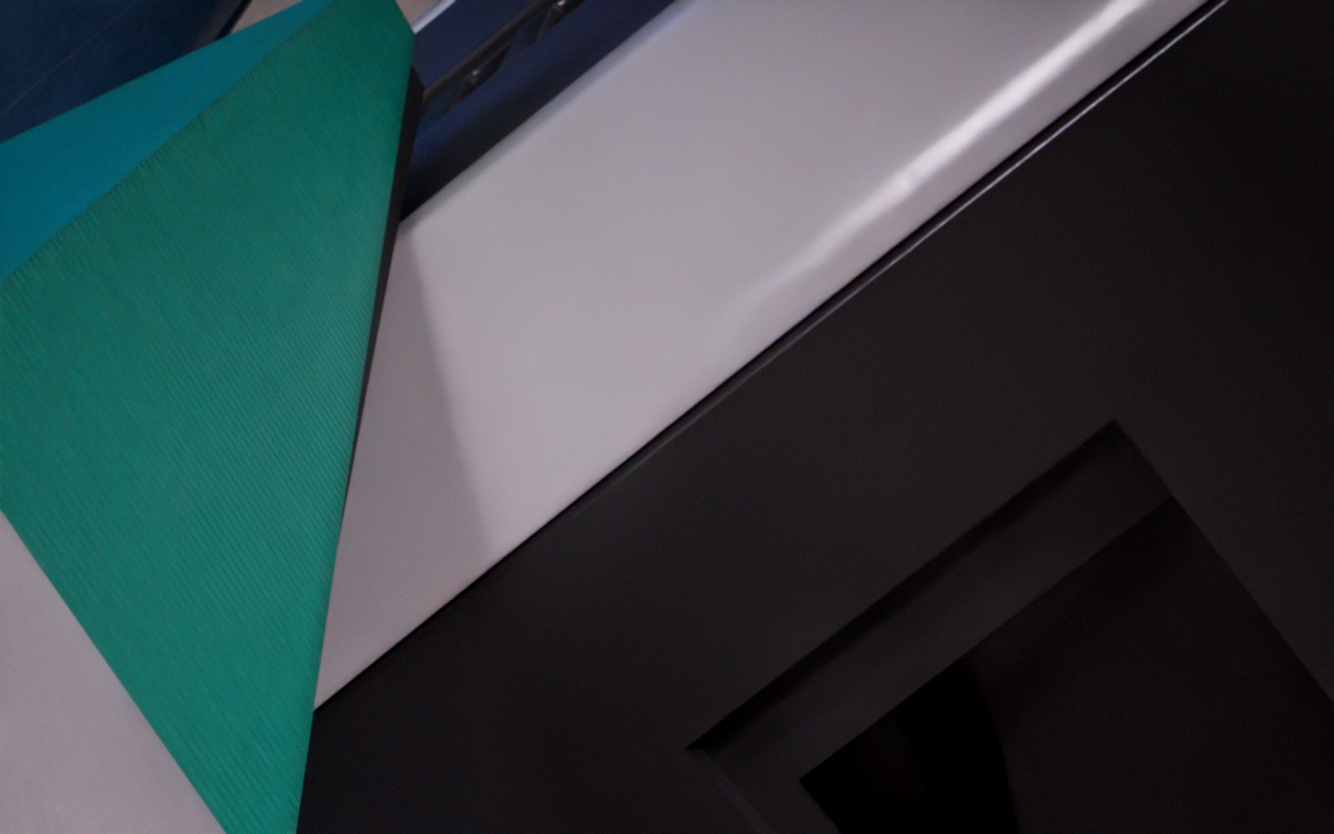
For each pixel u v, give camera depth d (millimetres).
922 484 103
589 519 103
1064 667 107
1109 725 108
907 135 100
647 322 102
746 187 101
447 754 106
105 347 78
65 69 451
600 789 106
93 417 76
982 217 100
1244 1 98
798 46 101
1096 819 109
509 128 107
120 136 95
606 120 102
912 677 107
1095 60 98
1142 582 106
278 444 87
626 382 102
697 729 106
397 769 106
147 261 83
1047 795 109
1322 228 100
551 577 104
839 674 107
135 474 77
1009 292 101
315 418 90
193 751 75
